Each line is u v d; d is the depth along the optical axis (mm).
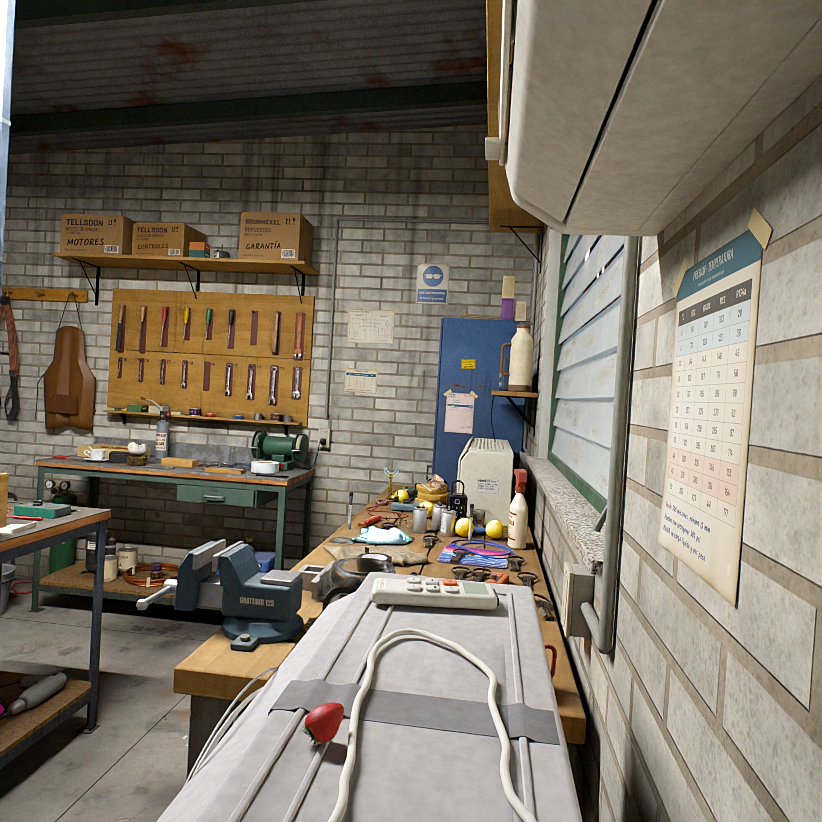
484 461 2295
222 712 1023
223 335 3855
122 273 3955
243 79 3128
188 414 3889
